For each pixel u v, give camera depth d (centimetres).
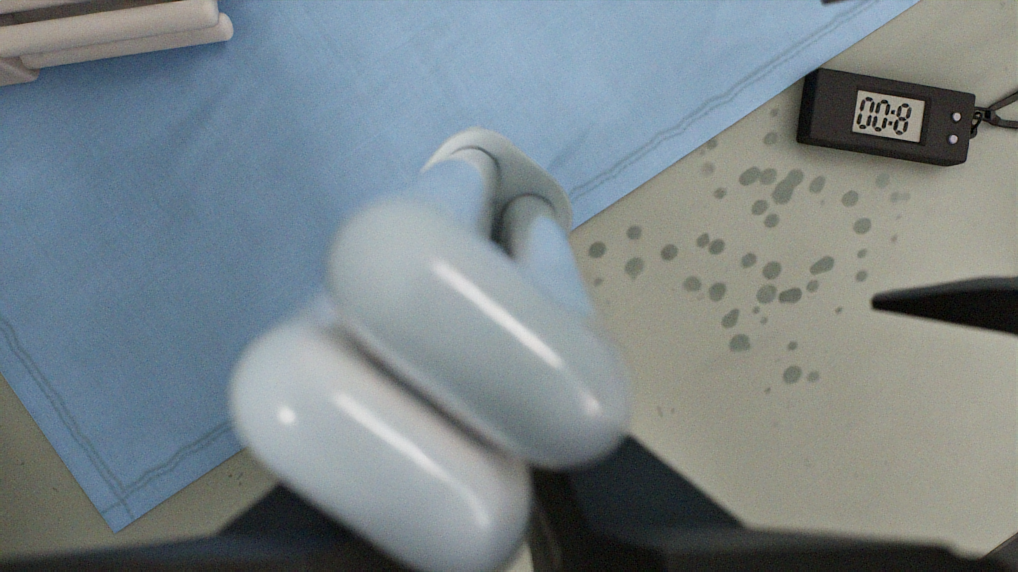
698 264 29.0
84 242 27.5
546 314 5.4
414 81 28.1
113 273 27.6
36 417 27.6
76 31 24.5
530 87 28.4
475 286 5.1
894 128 28.3
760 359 29.3
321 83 27.9
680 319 29.1
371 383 5.5
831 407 29.6
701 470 29.3
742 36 28.8
